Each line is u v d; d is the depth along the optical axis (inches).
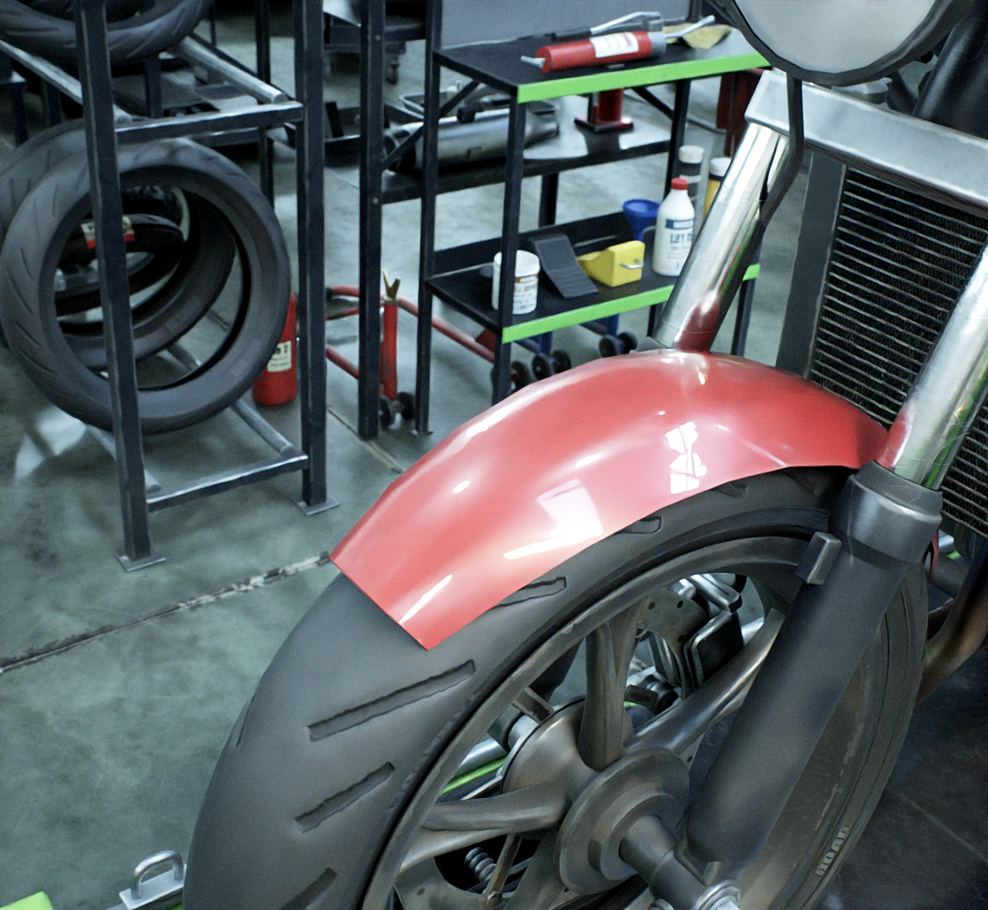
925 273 39.92
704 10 200.99
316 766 28.14
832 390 43.96
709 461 29.73
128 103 185.37
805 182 196.57
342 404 131.28
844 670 32.09
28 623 99.69
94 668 95.68
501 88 102.57
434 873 36.77
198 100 184.65
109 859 80.71
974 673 62.05
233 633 99.85
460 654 28.16
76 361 109.09
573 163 125.34
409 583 27.85
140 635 99.12
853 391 43.20
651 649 40.47
